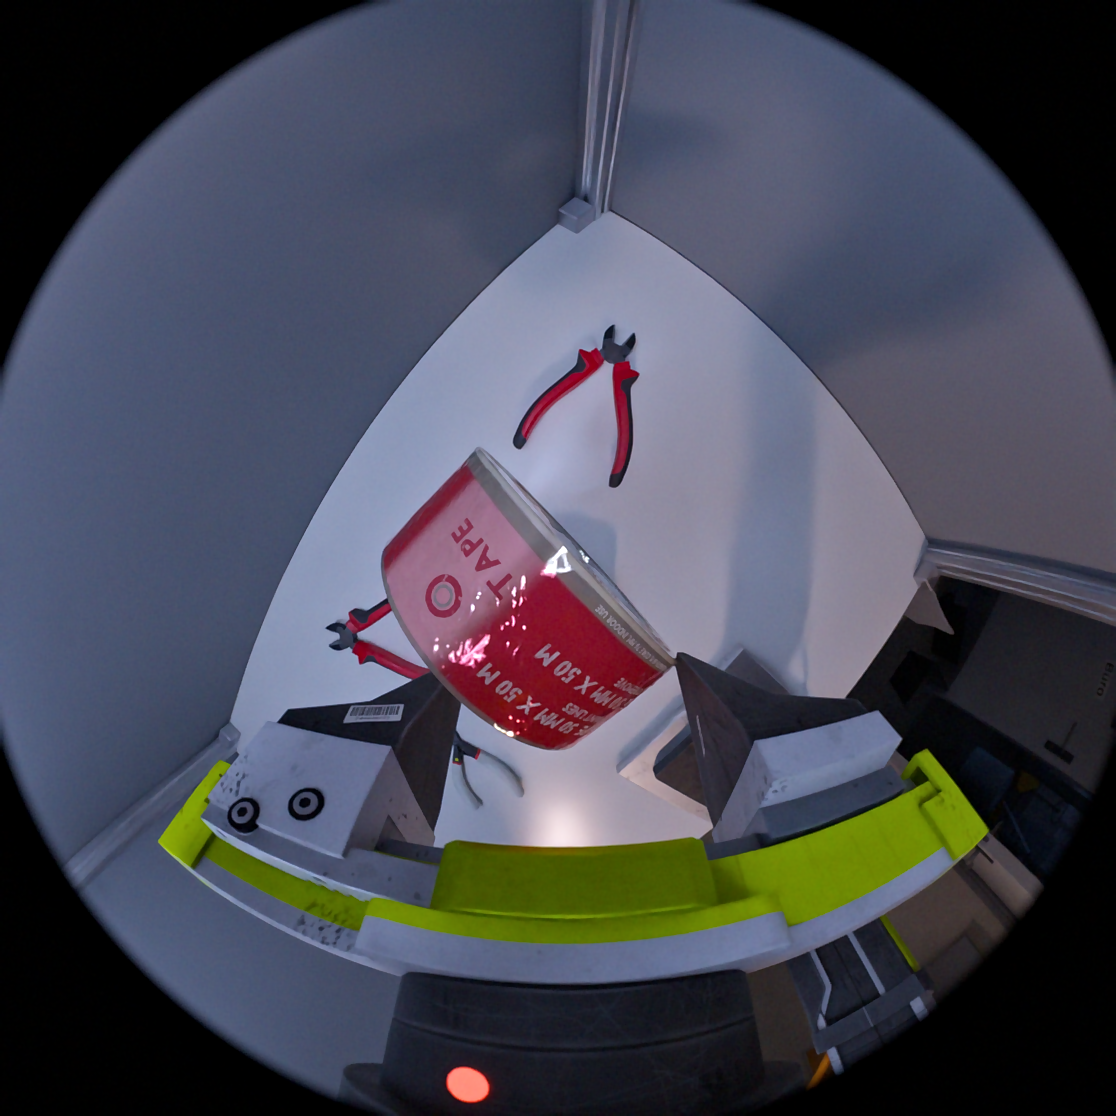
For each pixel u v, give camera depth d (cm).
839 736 5.9
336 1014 14.2
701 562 34.9
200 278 8.2
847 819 5.0
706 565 35.0
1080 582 9.3
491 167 16.9
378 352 26.1
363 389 28.1
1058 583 12.3
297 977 16.3
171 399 11.3
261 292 12.3
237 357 14.0
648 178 22.0
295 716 7.4
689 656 12.1
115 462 9.3
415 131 10.2
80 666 9.6
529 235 28.5
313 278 14.7
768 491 33.8
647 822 39.9
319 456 29.1
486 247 25.6
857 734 5.8
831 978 7.1
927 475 27.1
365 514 34.6
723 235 23.8
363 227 14.4
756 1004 73.6
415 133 10.3
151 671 18.6
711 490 33.9
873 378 24.9
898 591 35.2
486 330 31.9
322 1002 14.9
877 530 34.2
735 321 31.3
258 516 25.7
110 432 8.2
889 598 35.3
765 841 5.1
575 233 29.8
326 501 34.4
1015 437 12.9
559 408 33.0
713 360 32.0
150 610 16.7
